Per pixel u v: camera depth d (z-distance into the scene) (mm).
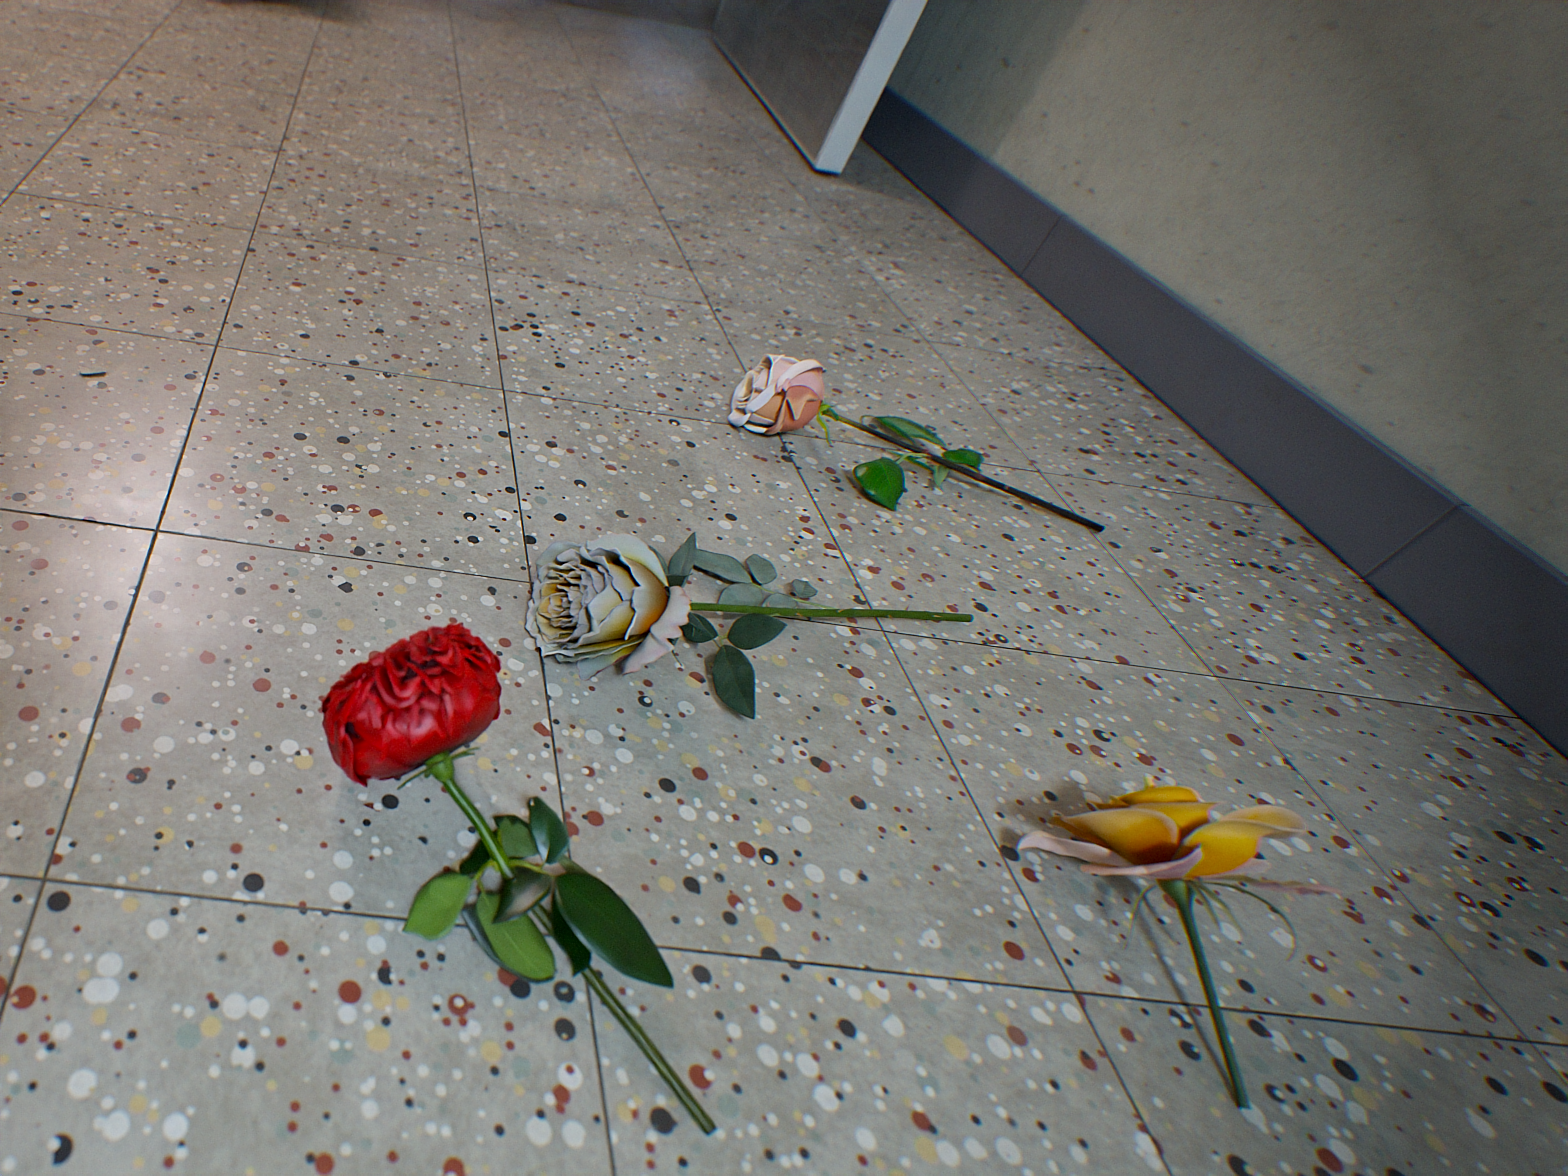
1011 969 431
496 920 387
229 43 1415
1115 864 448
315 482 629
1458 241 712
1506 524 662
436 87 1407
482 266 938
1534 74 679
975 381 910
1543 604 628
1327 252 807
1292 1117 398
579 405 760
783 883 448
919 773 514
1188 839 417
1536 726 624
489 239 993
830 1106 373
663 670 544
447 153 1184
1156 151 994
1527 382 660
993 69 1271
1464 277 706
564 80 1557
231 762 452
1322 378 798
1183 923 444
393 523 609
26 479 587
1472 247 703
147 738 455
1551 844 547
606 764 486
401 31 1643
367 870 420
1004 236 1193
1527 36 686
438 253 946
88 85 1171
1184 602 678
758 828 470
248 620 524
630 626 497
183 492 600
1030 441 832
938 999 414
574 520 641
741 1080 375
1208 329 897
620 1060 374
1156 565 709
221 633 514
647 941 391
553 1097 360
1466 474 689
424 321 829
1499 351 679
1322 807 541
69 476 595
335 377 735
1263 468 827
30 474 591
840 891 449
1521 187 678
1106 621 646
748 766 499
